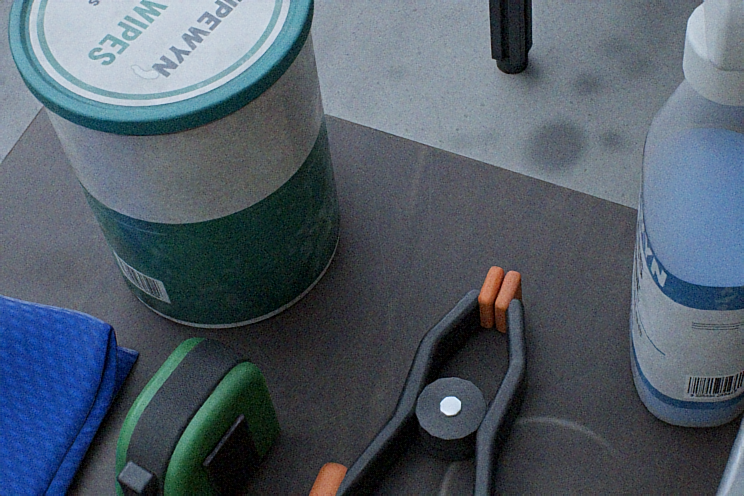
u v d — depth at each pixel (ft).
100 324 2.285
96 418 2.265
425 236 2.437
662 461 2.167
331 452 2.221
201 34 1.986
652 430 2.198
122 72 1.958
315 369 2.307
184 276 2.232
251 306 2.318
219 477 2.071
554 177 5.990
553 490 2.155
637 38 6.388
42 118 2.657
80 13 2.028
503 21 6.116
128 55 1.975
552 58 6.361
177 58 1.964
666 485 2.145
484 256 2.404
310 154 2.173
